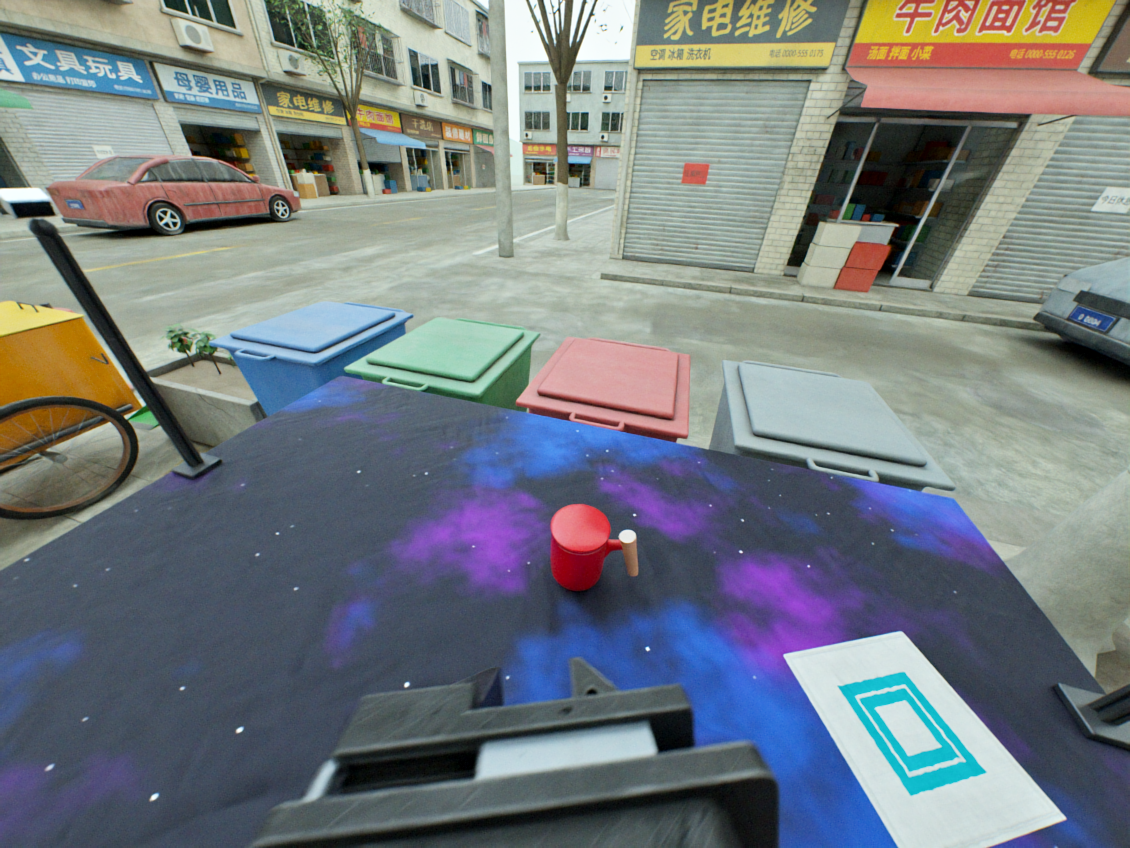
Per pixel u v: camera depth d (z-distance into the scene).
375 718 0.094
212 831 0.357
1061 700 0.479
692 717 0.091
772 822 0.076
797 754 0.426
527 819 0.072
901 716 0.459
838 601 0.587
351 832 0.070
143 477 1.956
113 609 0.529
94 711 0.430
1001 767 0.419
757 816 0.075
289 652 0.495
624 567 0.625
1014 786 0.406
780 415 1.052
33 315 1.667
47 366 1.619
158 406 0.687
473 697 0.099
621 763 0.079
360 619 0.535
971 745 0.436
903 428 1.064
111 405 1.846
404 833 0.070
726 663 0.506
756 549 0.665
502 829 0.072
